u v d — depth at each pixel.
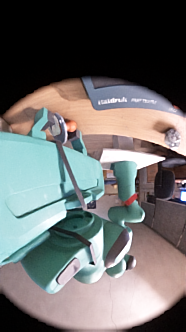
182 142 0.075
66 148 0.064
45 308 0.467
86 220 0.103
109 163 0.425
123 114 0.060
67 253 0.064
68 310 0.520
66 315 0.439
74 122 0.069
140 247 1.758
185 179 0.667
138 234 2.353
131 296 0.679
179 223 1.313
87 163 0.104
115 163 0.406
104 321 0.376
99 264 0.117
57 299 0.665
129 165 0.371
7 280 0.639
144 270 1.088
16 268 1.011
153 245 1.696
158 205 2.118
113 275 0.256
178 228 1.331
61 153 0.056
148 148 1.197
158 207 2.122
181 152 0.110
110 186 3.409
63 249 0.070
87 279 0.109
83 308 0.574
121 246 0.139
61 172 0.063
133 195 0.419
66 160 0.061
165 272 0.863
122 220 0.462
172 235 1.507
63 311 0.491
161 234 1.951
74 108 0.051
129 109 0.050
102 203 3.558
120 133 0.104
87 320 0.397
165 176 0.768
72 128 0.074
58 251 0.065
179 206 1.323
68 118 0.065
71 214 0.125
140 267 1.185
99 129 0.095
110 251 0.129
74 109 0.052
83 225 0.091
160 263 1.104
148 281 0.840
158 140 0.100
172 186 0.688
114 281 1.014
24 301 0.441
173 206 1.519
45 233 0.064
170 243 1.538
